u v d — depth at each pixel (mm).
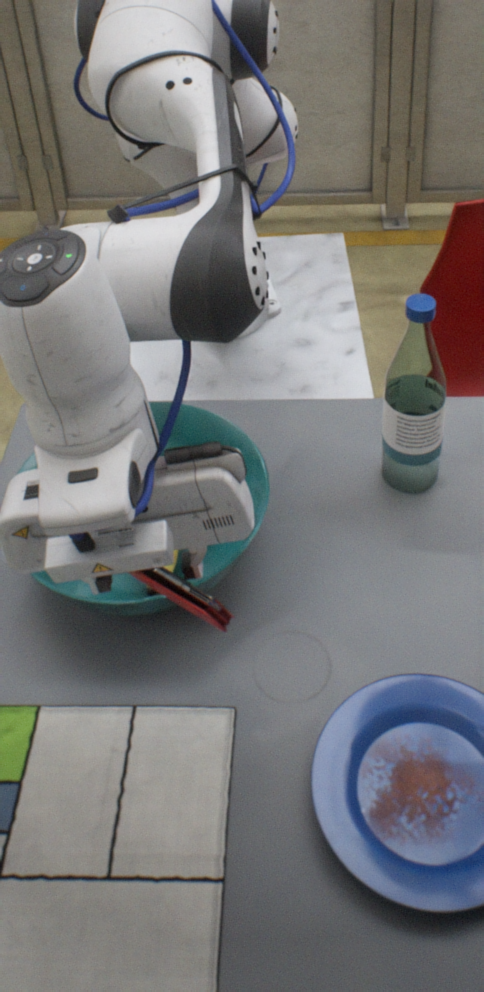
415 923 735
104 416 658
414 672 908
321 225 2943
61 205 2950
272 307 1526
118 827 801
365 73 2687
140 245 692
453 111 2747
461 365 1608
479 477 1107
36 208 2960
